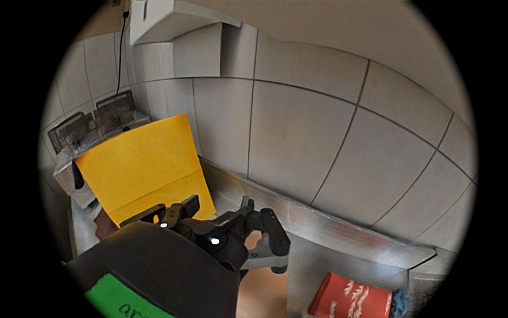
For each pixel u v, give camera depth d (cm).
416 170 16.5
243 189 41.9
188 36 21.4
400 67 9.4
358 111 19.3
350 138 22.5
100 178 18.0
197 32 20.1
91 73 31.0
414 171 16.9
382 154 20.1
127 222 7.2
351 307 18.7
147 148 25.3
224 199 51.4
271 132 30.9
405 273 21.9
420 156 15.0
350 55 15.1
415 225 20.0
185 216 13.2
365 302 18.5
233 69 26.5
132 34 13.6
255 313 21.4
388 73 13.0
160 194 29.8
